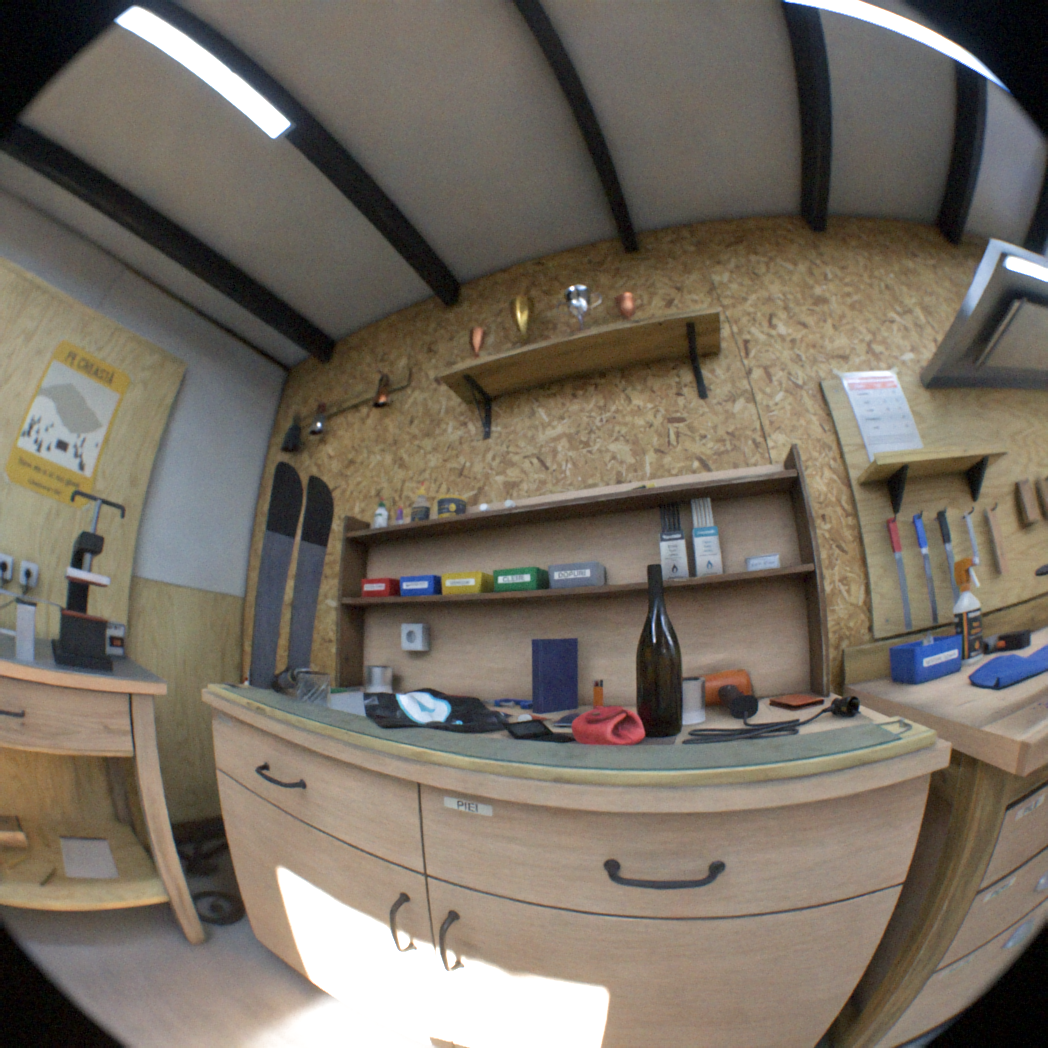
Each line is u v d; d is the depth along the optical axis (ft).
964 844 0.539
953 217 1.968
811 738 1.251
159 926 1.364
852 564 2.669
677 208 3.872
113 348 3.264
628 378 3.901
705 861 1.101
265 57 1.320
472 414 4.571
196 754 4.164
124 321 3.486
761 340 3.405
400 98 2.386
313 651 4.734
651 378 3.801
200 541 5.015
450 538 4.123
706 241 3.915
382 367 5.515
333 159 2.763
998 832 0.428
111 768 2.493
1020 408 1.840
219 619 5.159
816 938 0.742
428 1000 1.228
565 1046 0.872
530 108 2.660
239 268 4.256
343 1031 1.095
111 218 2.083
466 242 4.590
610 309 3.799
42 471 2.413
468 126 2.865
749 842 1.060
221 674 4.989
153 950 0.968
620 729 1.920
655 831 1.218
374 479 4.957
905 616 2.190
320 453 5.605
